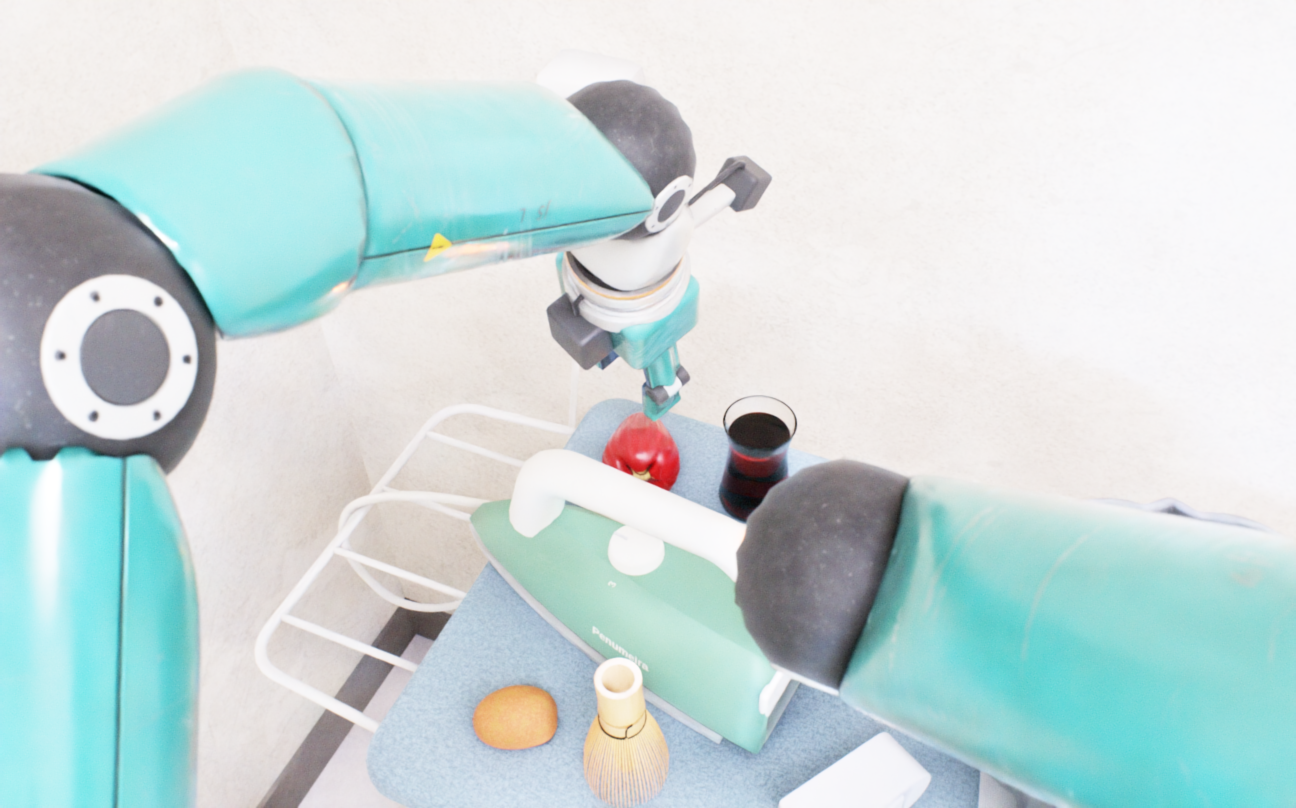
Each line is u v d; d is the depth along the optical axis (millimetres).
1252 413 949
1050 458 1070
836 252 1009
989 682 254
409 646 1841
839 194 967
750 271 1064
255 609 1444
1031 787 258
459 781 743
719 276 1083
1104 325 949
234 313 315
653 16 926
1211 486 1017
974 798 728
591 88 513
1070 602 241
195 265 305
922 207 943
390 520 1663
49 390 269
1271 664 202
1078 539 254
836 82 899
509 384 1330
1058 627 241
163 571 295
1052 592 246
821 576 321
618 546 765
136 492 286
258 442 1354
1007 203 909
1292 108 777
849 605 319
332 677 1670
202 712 1402
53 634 273
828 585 320
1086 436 1035
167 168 310
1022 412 1046
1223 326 907
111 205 300
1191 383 953
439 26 1021
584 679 792
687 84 955
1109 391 992
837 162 947
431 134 384
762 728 718
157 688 294
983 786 732
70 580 275
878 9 846
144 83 1054
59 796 275
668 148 505
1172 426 990
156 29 1050
